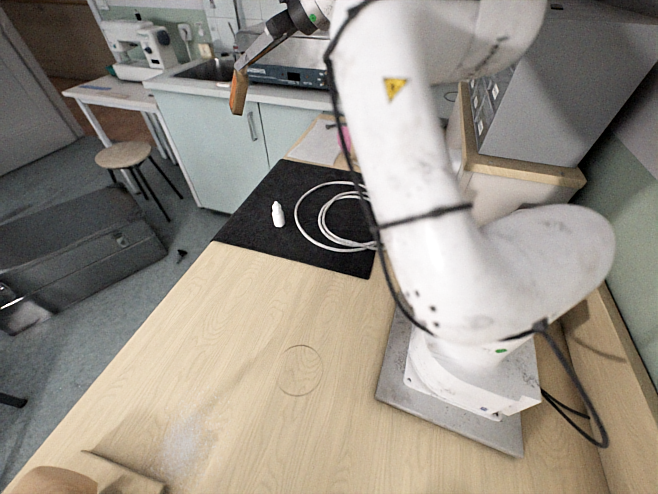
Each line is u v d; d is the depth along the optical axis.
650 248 0.350
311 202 0.668
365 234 0.592
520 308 0.163
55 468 0.253
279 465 0.325
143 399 0.373
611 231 0.195
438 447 0.338
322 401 0.373
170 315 0.461
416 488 0.311
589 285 0.187
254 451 0.334
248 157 1.425
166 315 0.461
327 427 0.352
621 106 0.413
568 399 0.375
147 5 1.602
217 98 1.235
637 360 0.325
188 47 1.706
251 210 0.645
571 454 0.333
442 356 0.330
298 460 0.329
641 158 0.394
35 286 1.266
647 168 0.381
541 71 0.413
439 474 0.320
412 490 0.310
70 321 1.367
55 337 1.309
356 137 0.191
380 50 0.156
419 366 0.372
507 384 0.308
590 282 0.185
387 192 0.175
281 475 0.319
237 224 0.611
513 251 0.172
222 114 1.287
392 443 0.341
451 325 0.171
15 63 2.162
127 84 1.629
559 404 0.364
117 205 1.461
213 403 0.370
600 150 0.482
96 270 1.422
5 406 1.105
